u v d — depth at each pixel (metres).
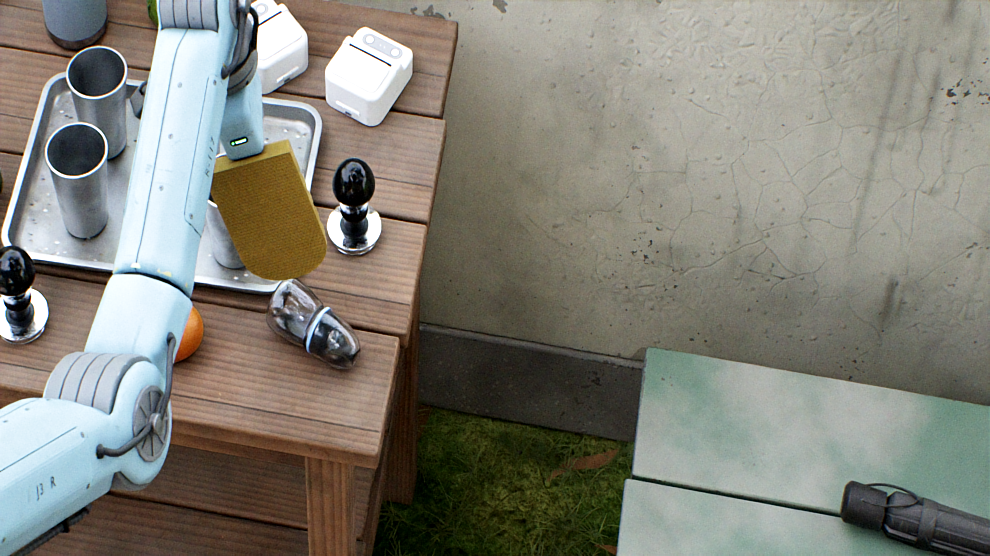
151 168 1.935
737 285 2.939
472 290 3.052
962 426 2.672
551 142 2.824
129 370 1.845
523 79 2.758
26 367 2.302
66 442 1.758
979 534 2.529
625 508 2.604
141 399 1.845
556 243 2.953
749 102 2.709
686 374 2.714
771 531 2.587
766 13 2.606
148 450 1.860
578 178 2.859
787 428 2.669
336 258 2.387
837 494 2.615
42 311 2.330
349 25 2.587
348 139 2.485
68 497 1.761
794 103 2.695
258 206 2.128
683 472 2.632
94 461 1.794
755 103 2.708
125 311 1.890
